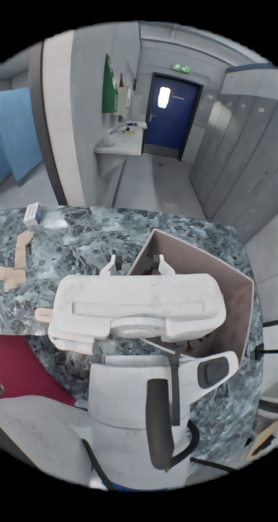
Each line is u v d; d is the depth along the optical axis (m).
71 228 0.504
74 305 0.131
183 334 0.108
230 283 0.363
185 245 0.342
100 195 0.911
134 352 0.320
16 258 0.405
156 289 0.144
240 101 0.521
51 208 0.553
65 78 0.120
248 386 0.242
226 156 1.110
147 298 0.136
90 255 0.455
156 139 2.508
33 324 0.311
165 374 0.067
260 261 1.169
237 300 0.338
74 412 0.061
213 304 0.123
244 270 0.500
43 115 0.217
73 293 0.139
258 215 0.999
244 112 0.570
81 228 0.509
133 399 0.053
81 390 0.239
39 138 0.291
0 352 0.147
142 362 0.080
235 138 0.871
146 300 0.134
